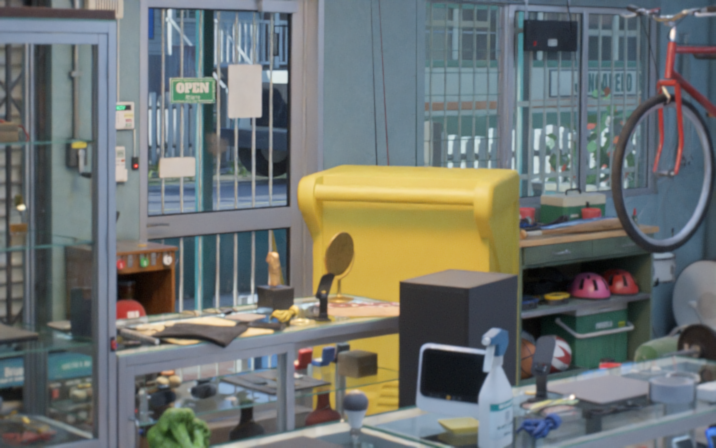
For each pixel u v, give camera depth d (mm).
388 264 6484
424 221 6434
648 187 9675
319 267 6541
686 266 9596
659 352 6566
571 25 8882
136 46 7117
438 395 3721
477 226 6284
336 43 7903
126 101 7093
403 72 8215
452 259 6413
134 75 7116
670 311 9799
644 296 8720
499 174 6589
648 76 9648
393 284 6484
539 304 8345
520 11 8861
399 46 8189
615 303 8555
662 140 6526
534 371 3853
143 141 7157
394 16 8157
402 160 8234
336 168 6840
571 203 8714
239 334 4711
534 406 3639
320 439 3532
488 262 6354
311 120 7876
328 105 7884
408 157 8262
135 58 7116
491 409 3377
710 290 9471
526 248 8036
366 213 6495
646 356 6568
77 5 6869
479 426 3396
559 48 8952
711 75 9951
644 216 9589
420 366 3760
